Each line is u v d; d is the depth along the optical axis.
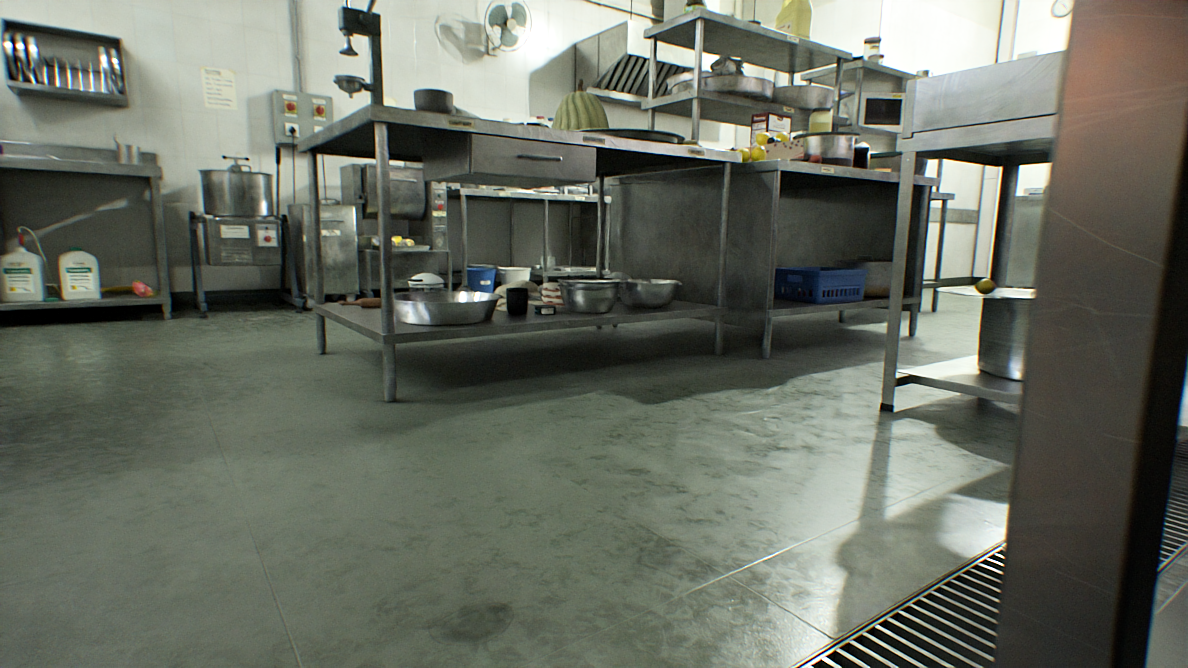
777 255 4.226
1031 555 0.243
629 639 0.841
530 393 2.114
